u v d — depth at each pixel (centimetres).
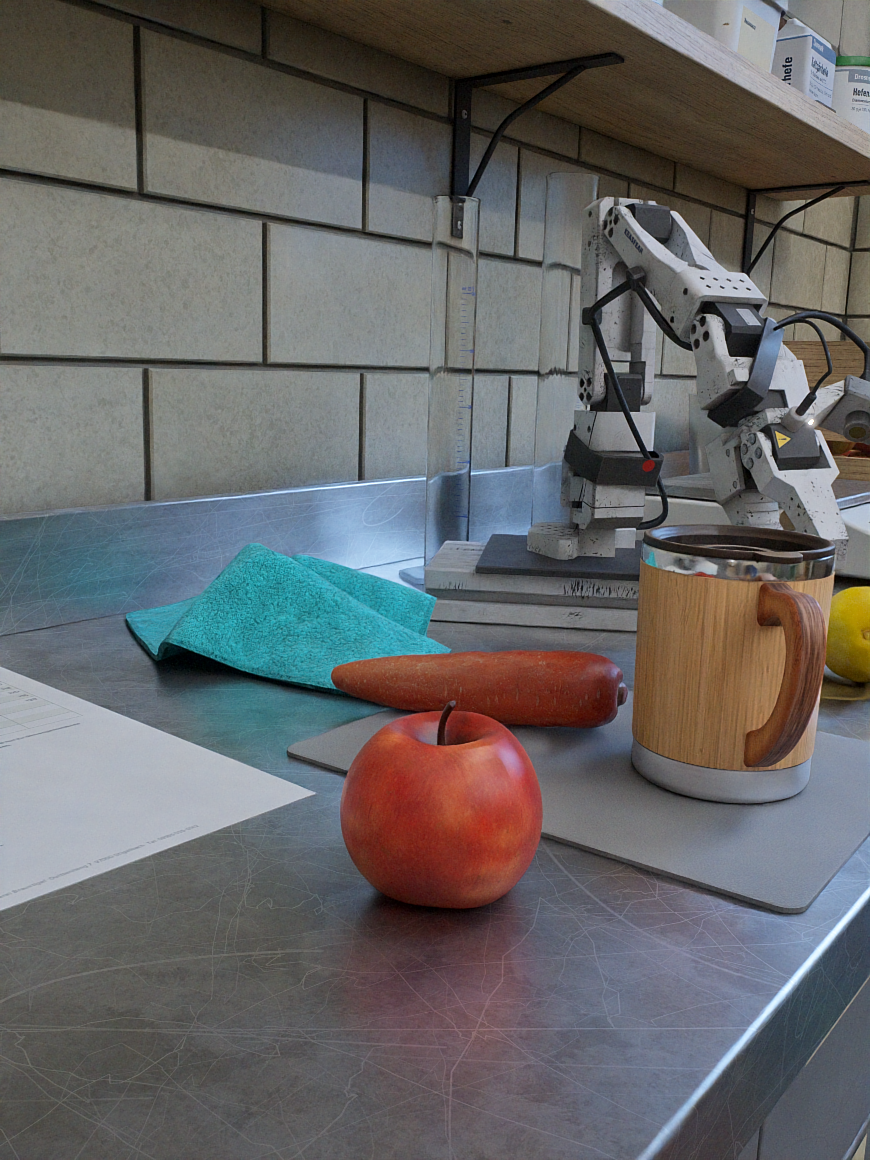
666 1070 29.1
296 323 92.6
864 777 50.4
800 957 35.0
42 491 75.7
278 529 91.2
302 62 89.0
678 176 143.1
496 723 38.9
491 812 35.4
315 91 90.6
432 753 36.1
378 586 68.3
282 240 90.0
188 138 81.2
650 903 38.3
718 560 44.6
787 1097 43.5
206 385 85.8
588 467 78.2
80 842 41.8
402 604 67.8
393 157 99.2
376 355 101.2
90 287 76.4
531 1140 26.3
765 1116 32.8
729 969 34.1
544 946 35.2
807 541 49.3
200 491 86.9
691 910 37.8
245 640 65.1
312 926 36.1
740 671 45.2
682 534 51.2
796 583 44.6
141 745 52.5
